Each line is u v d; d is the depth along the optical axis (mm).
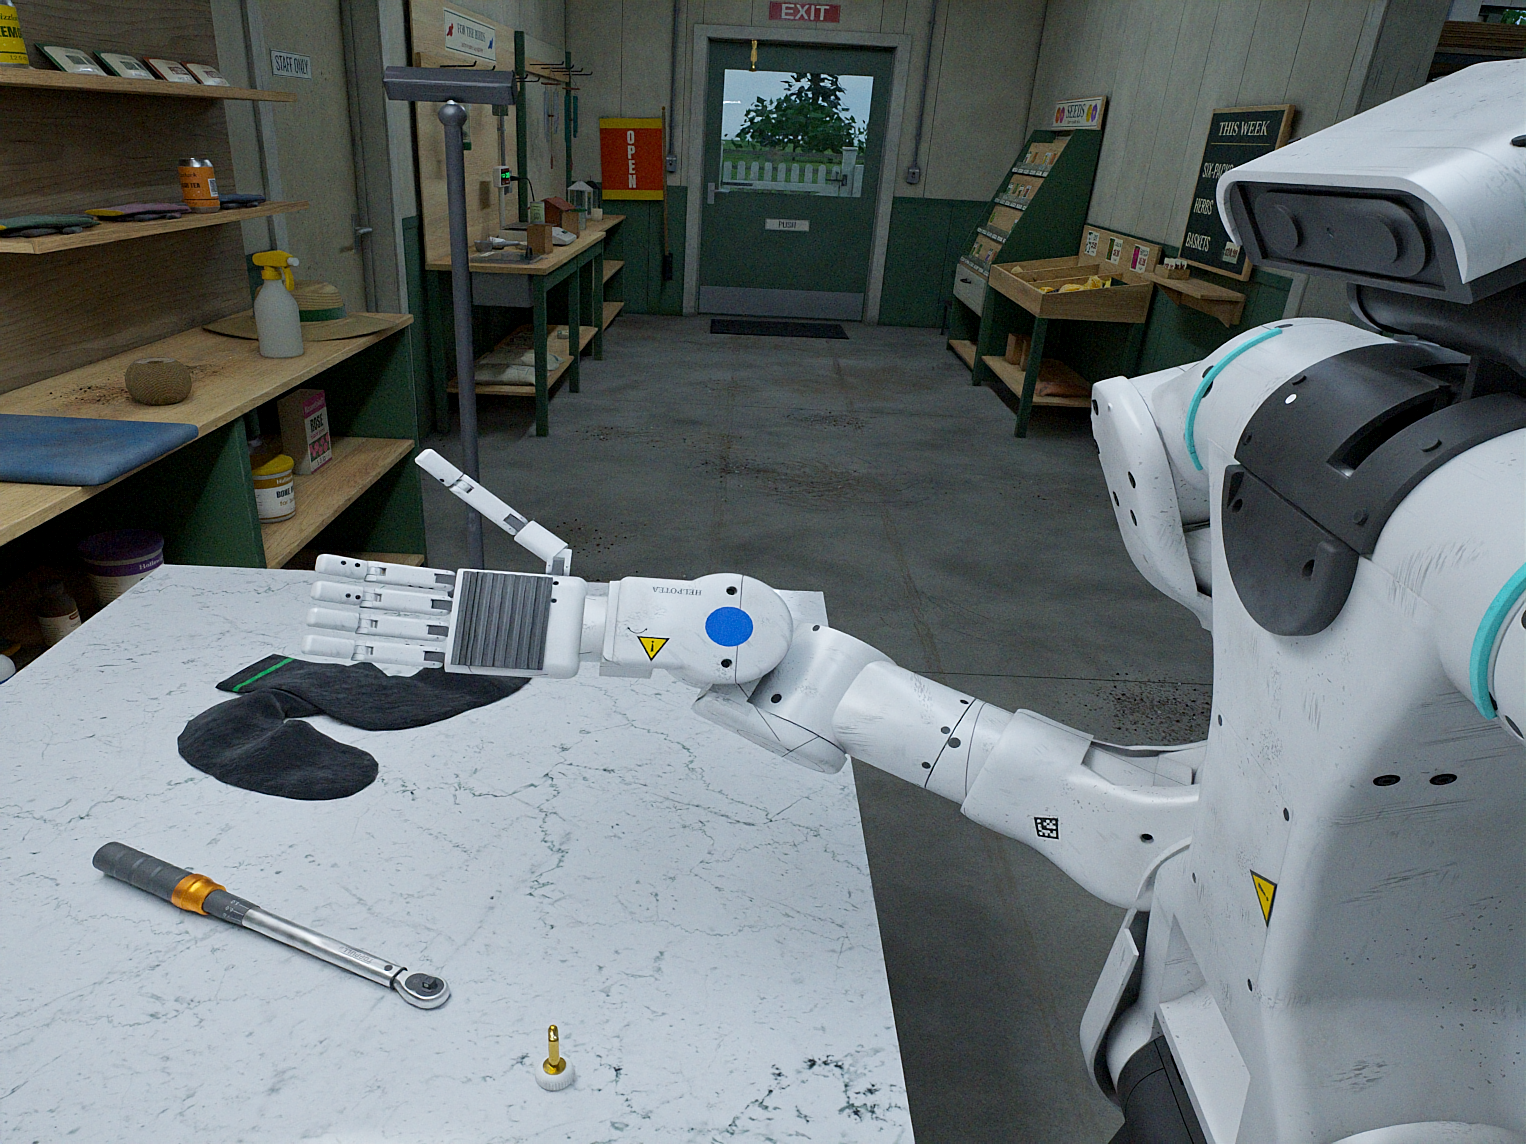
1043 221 5715
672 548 3456
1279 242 367
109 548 1782
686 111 7143
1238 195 378
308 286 2479
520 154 5763
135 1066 643
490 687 1079
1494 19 6939
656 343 6738
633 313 7792
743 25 6895
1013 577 3358
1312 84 3418
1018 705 2589
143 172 2237
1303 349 449
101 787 908
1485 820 381
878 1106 643
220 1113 616
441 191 4388
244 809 890
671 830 893
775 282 7773
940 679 2698
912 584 3268
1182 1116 558
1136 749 706
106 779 919
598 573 3235
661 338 6907
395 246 3942
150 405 1829
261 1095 629
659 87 7076
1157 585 642
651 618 676
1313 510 372
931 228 7474
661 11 6863
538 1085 646
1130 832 610
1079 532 3781
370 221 3895
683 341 6843
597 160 7297
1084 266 5334
